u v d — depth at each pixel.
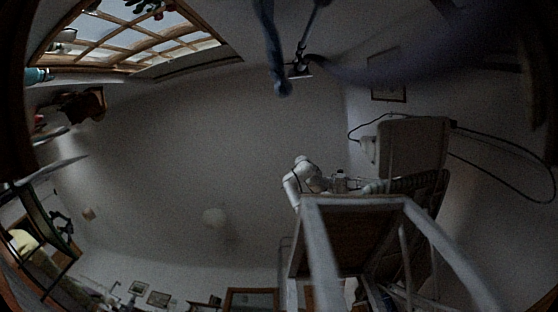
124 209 2.763
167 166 2.418
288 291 0.435
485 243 0.374
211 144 2.304
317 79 2.026
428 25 0.533
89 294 1.455
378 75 0.096
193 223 2.793
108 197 2.680
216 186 2.522
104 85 1.066
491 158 0.402
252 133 2.257
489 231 0.370
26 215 1.400
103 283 2.219
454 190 0.623
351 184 2.304
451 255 0.203
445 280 0.547
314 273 0.216
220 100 2.110
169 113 2.150
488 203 0.406
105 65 0.879
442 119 0.437
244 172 2.442
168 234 2.932
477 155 0.478
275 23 0.826
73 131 2.184
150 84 1.681
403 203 0.391
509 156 0.312
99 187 2.605
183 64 1.487
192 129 2.232
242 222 2.756
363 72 0.120
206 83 2.032
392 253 0.640
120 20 0.486
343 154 2.343
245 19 0.723
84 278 2.105
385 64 0.084
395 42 0.850
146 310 1.903
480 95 0.410
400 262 0.667
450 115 0.610
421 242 0.623
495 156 0.381
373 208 0.392
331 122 2.208
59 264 1.880
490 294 0.079
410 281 0.392
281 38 1.107
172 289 2.583
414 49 0.053
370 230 0.456
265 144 2.306
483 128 0.430
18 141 0.081
